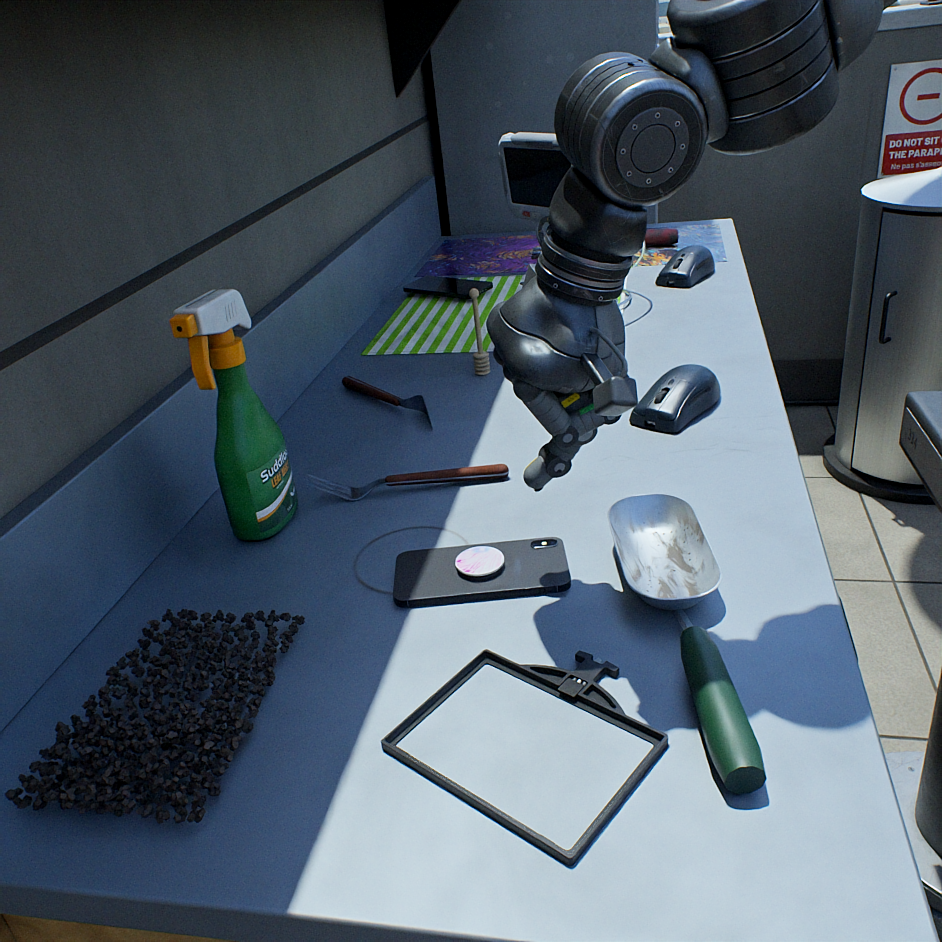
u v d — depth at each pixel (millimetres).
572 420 597
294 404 1080
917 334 2152
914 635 1883
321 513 833
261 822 517
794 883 449
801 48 479
